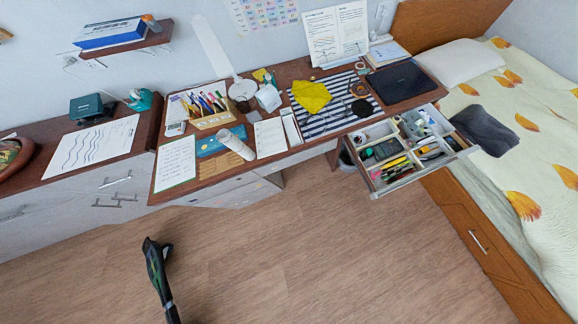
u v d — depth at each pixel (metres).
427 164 0.737
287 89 0.847
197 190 0.618
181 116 0.764
